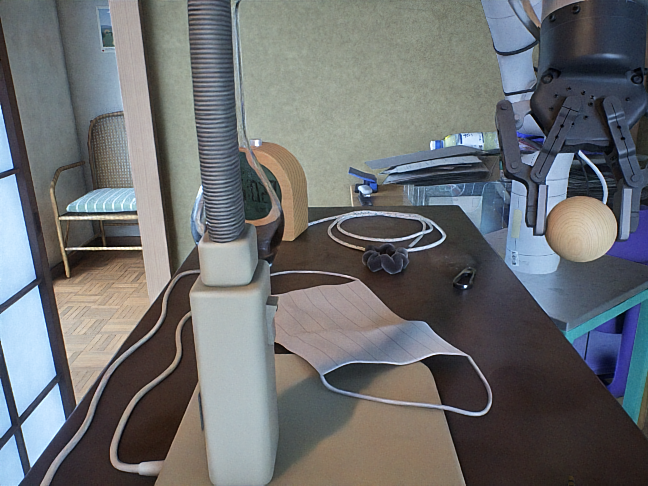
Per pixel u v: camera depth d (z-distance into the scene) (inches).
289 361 15.86
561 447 13.17
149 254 88.49
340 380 14.88
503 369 16.45
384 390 14.40
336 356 15.23
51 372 55.39
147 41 79.33
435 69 79.69
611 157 16.34
